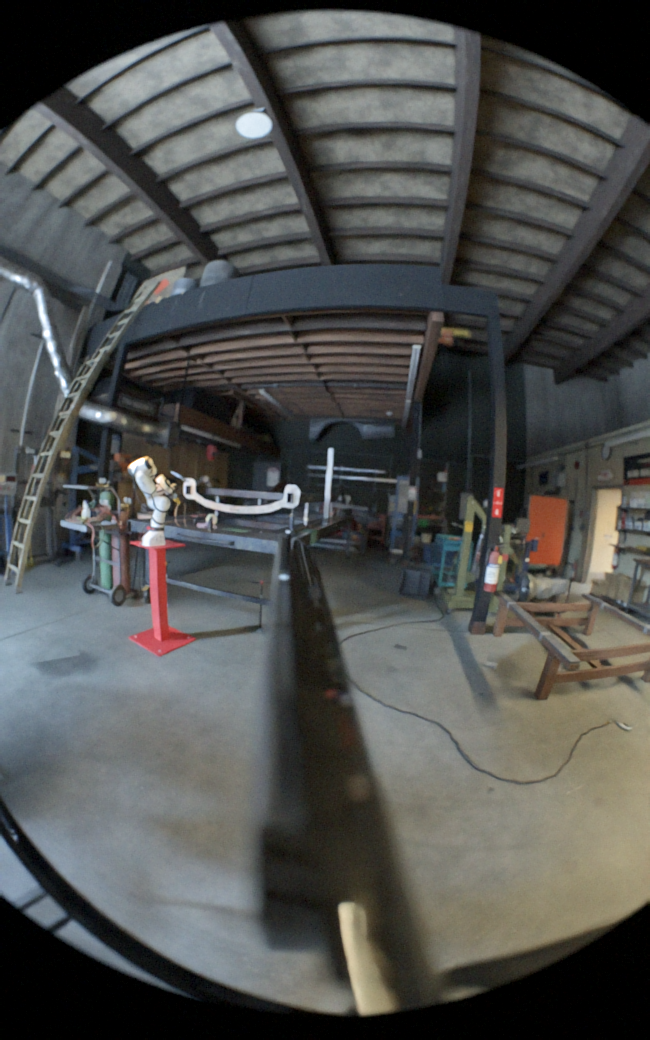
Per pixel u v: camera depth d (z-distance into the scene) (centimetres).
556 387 825.3
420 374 476.2
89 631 211.2
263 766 25.6
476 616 296.9
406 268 291.3
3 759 53.3
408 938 6.5
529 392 849.5
